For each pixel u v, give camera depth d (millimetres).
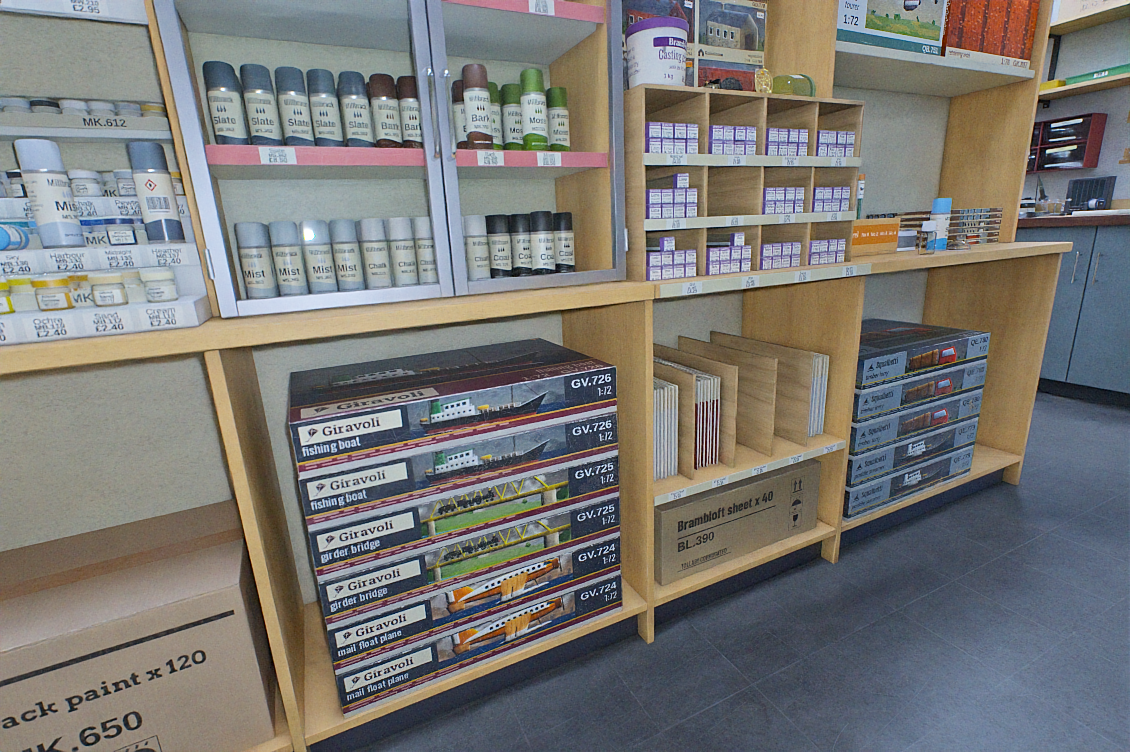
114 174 823
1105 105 2754
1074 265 2439
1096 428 2218
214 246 732
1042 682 1040
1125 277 2319
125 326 670
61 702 730
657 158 964
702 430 1201
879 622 1214
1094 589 1285
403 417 842
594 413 1006
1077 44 2814
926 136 1778
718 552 1263
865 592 1314
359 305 859
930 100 1749
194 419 1036
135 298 721
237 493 756
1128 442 2072
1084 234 2419
